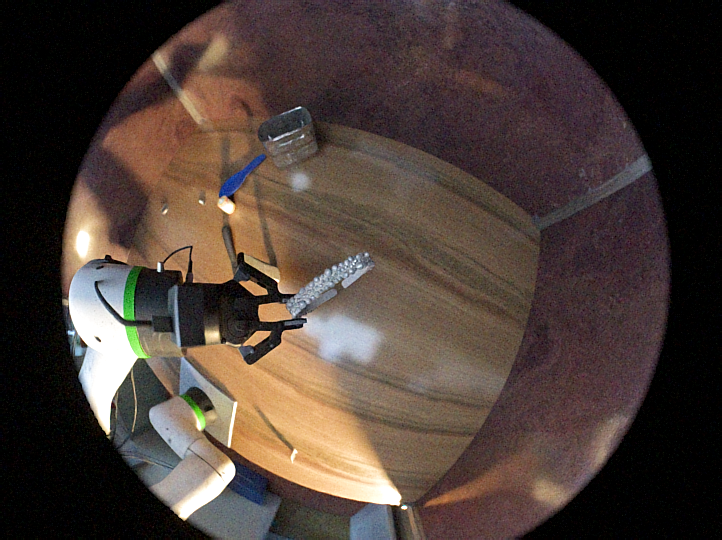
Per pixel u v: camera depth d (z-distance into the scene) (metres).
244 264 0.210
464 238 0.516
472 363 0.464
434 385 0.453
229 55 0.207
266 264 0.412
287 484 0.967
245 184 0.526
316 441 0.416
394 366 0.460
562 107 0.131
